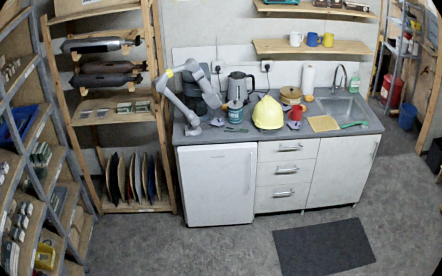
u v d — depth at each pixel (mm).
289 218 2731
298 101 2423
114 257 2434
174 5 2173
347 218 2690
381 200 2817
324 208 2791
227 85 2584
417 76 3579
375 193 2893
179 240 2582
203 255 2468
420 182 2948
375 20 2293
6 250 1358
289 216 2748
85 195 2493
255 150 2181
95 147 2879
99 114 2243
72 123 2175
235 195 2434
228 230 2655
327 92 2581
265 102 2153
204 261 2425
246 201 2485
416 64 3556
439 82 2686
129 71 2268
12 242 1418
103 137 2818
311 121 2264
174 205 2720
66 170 2336
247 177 2329
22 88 1875
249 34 2348
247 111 2377
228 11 2230
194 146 2168
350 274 2246
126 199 2795
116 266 2367
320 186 2518
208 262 2417
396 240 2436
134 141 2870
